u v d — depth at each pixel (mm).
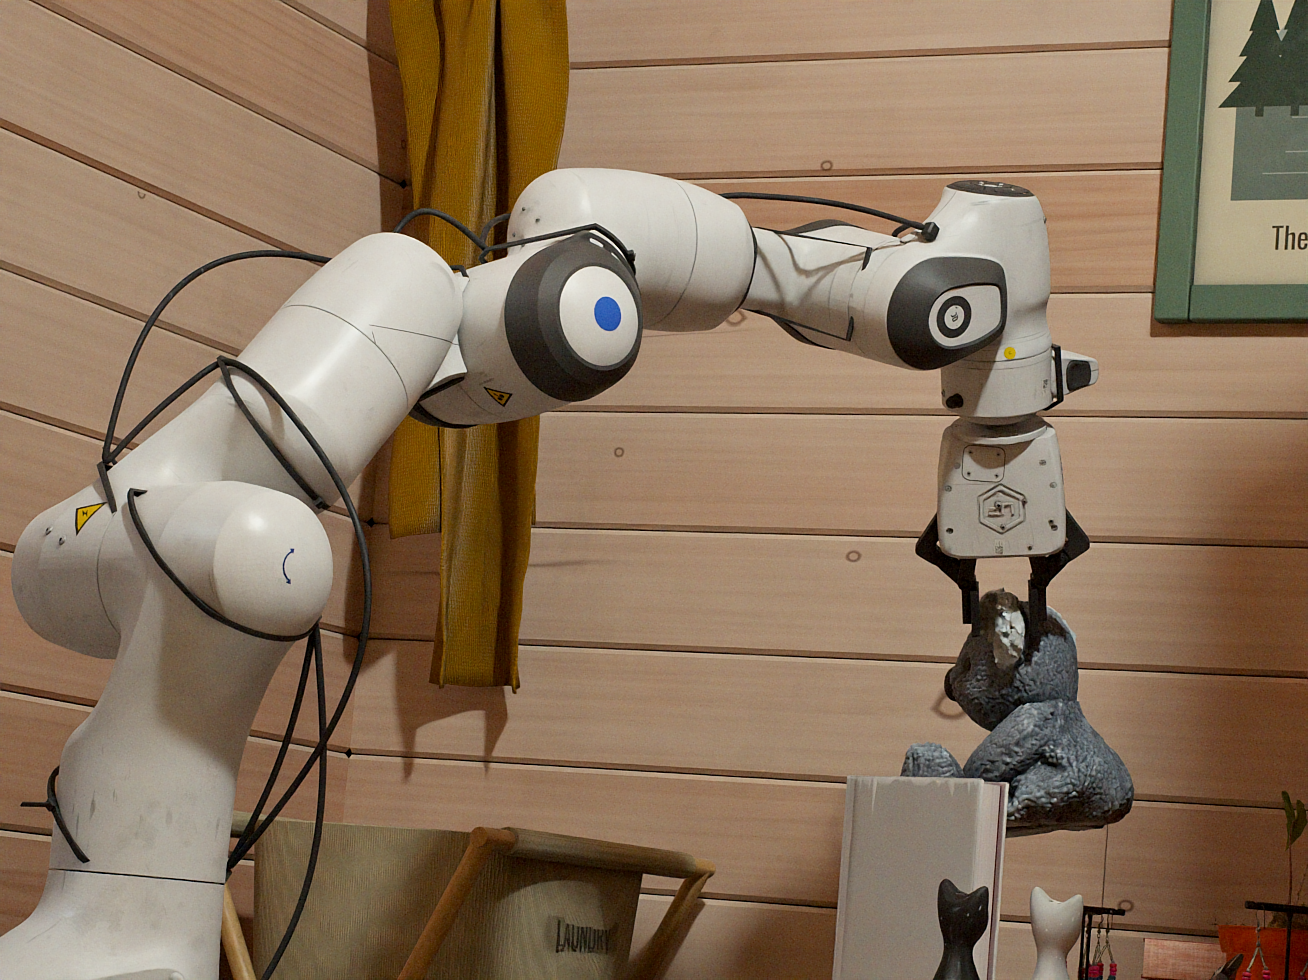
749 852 3335
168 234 3214
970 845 2477
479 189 3408
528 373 2295
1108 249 3280
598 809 3410
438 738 3498
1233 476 3193
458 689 3497
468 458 3456
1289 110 3217
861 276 2607
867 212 2594
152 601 2093
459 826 3472
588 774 3421
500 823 3453
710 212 2443
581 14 3563
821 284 2639
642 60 3525
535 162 3390
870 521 3338
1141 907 3164
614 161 3519
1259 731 3145
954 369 2674
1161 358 3241
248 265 3343
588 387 2300
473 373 2328
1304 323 3184
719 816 3355
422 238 3452
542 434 3504
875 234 2652
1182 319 3216
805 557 3360
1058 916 2188
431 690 3510
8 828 3009
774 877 3320
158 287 3200
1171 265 3228
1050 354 2682
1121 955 3165
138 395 3173
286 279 3408
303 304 2249
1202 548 3197
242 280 3333
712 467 3418
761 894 3323
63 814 2123
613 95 3532
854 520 3345
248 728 2149
